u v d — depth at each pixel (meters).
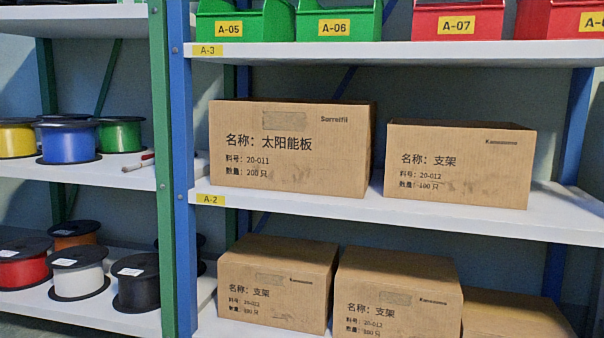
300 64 1.066
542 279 1.135
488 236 1.152
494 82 1.081
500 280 1.165
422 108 1.139
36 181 1.544
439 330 0.904
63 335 1.167
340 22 0.777
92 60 1.390
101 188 1.472
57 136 1.050
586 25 0.678
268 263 1.006
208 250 1.401
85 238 1.362
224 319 1.045
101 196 1.478
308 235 1.294
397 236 1.220
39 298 1.133
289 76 1.221
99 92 1.405
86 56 1.393
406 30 1.115
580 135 1.010
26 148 1.149
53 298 1.124
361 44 0.758
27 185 1.558
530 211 0.811
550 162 1.079
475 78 1.091
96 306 1.096
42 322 1.227
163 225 0.939
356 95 1.180
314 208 0.839
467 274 1.186
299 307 0.985
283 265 0.997
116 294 1.148
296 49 0.792
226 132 0.923
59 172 0.993
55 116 1.283
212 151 0.940
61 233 1.334
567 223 0.745
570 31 0.685
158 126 0.897
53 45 1.419
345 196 0.876
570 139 1.017
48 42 1.391
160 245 0.951
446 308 0.891
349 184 0.869
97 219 1.501
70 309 1.081
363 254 1.071
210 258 1.403
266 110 0.889
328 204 0.830
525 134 0.792
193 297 0.970
